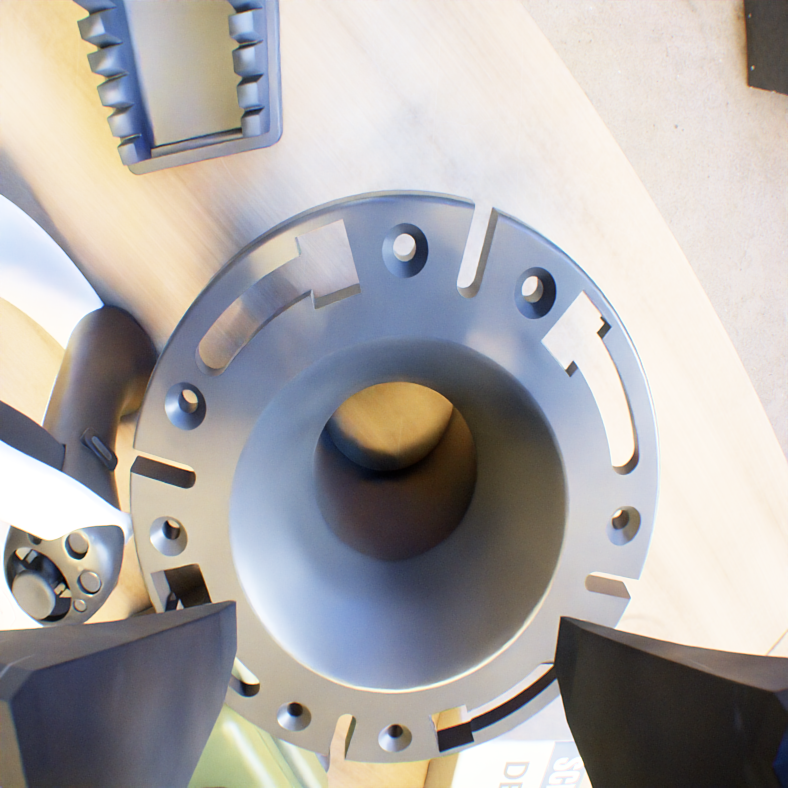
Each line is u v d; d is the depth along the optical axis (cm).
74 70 25.8
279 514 22.7
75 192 27.4
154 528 21.3
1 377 30.0
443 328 19.0
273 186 27.4
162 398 19.8
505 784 30.5
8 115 26.3
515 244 18.3
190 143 25.6
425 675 23.1
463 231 18.2
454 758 30.8
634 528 21.1
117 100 22.9
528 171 27.0
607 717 10.7
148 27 24.6
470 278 28.4
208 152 25.8
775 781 5.6
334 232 27.9
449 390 22.1
